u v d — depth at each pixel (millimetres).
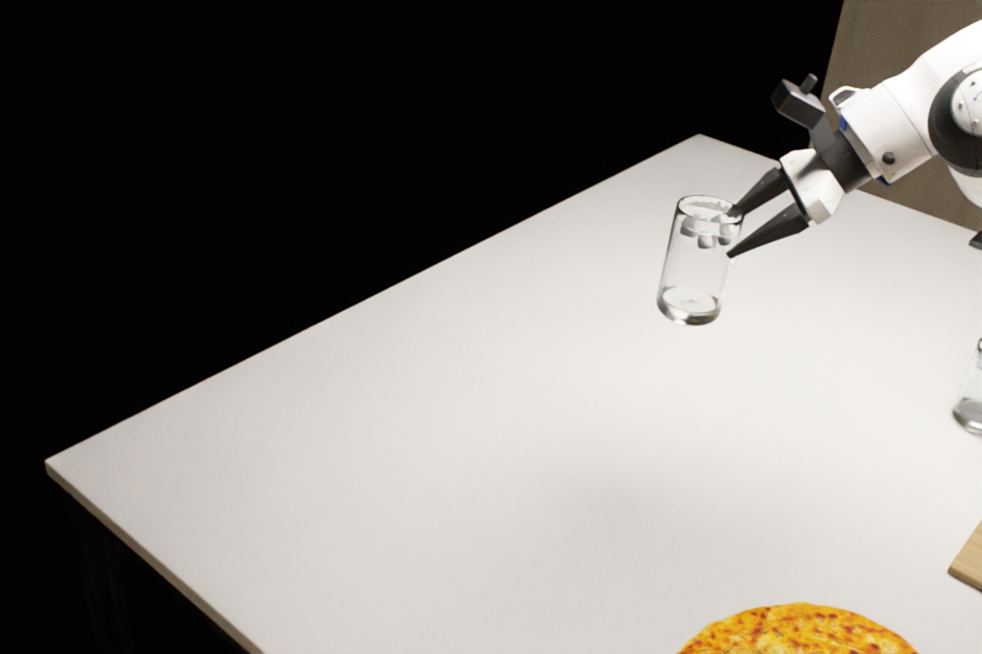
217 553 1209
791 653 1128
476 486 1331
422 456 1373
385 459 1363
